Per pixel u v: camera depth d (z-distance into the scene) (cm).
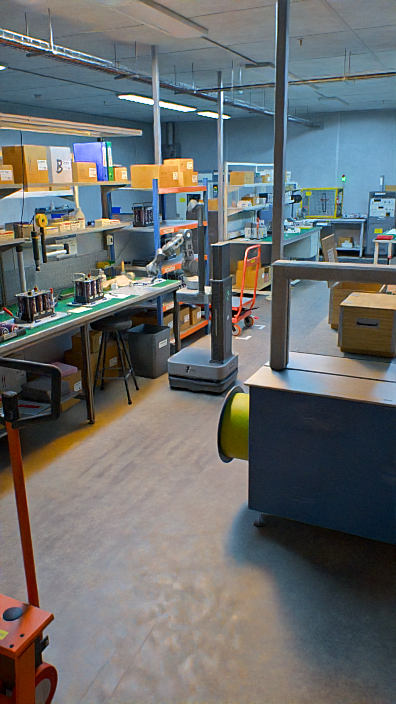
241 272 804.0
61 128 395.2
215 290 445.3
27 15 462.9
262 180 839.0
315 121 1236.2
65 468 349.2
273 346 278.2
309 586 245.2
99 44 567.2
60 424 412.2
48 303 374.2
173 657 210.2
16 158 385.8
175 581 249.7
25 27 499.1
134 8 433.6
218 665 206.4
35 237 390.6
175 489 323.4
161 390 474.4
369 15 481.6
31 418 165.1
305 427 258.8
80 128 412.6
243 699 192.8
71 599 240.2
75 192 498.6
